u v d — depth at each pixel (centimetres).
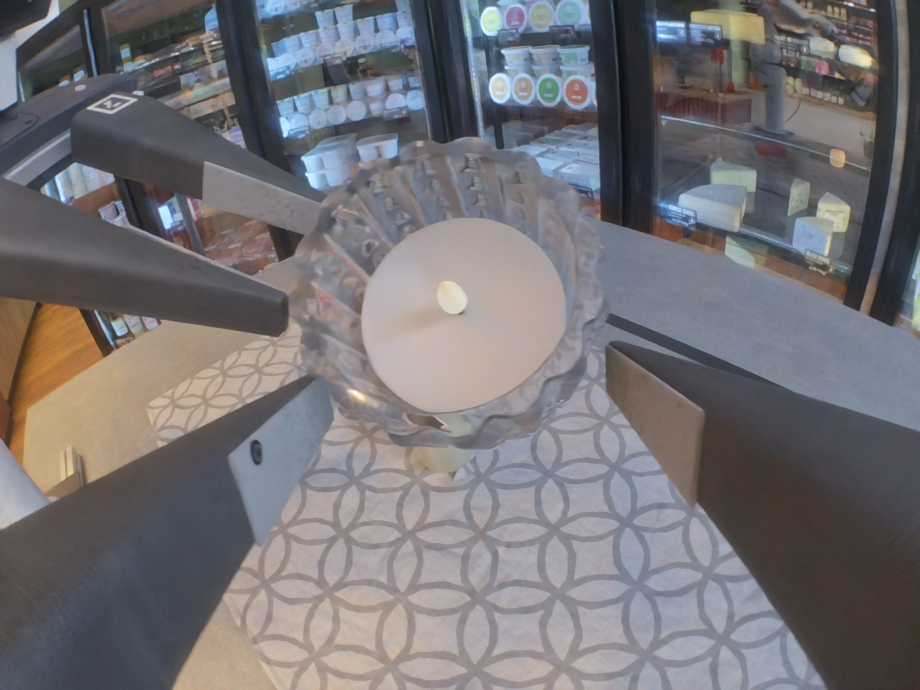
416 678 33.4
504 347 13.3
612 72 92.3
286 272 103.0
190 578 5.1
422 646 36.0
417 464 54.1
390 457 55.5
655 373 9.1
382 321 14.1
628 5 79.2
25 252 9.0
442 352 13.6
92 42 112.2
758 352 61.1
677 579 37.4
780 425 5.4
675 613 34.6
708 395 7.2
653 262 85.8
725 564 37.3
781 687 25.2
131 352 84.7
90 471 56.7
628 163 108.3
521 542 44.0
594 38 90.4
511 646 35.1
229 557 6.3
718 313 70.1
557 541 43.5
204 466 6.5
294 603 40.2
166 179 15.1
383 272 14.4
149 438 62.3
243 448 7.4
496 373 13.2
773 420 5.6
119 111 14.5
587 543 42.7
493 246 14.1
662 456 8.5
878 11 39.8
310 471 54.8
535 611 37.7
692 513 42.9
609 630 34.8
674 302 74.2
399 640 36.6
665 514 43.6
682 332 67.5
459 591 40.4
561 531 44.4
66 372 261.3
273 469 8.4
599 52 91.7
